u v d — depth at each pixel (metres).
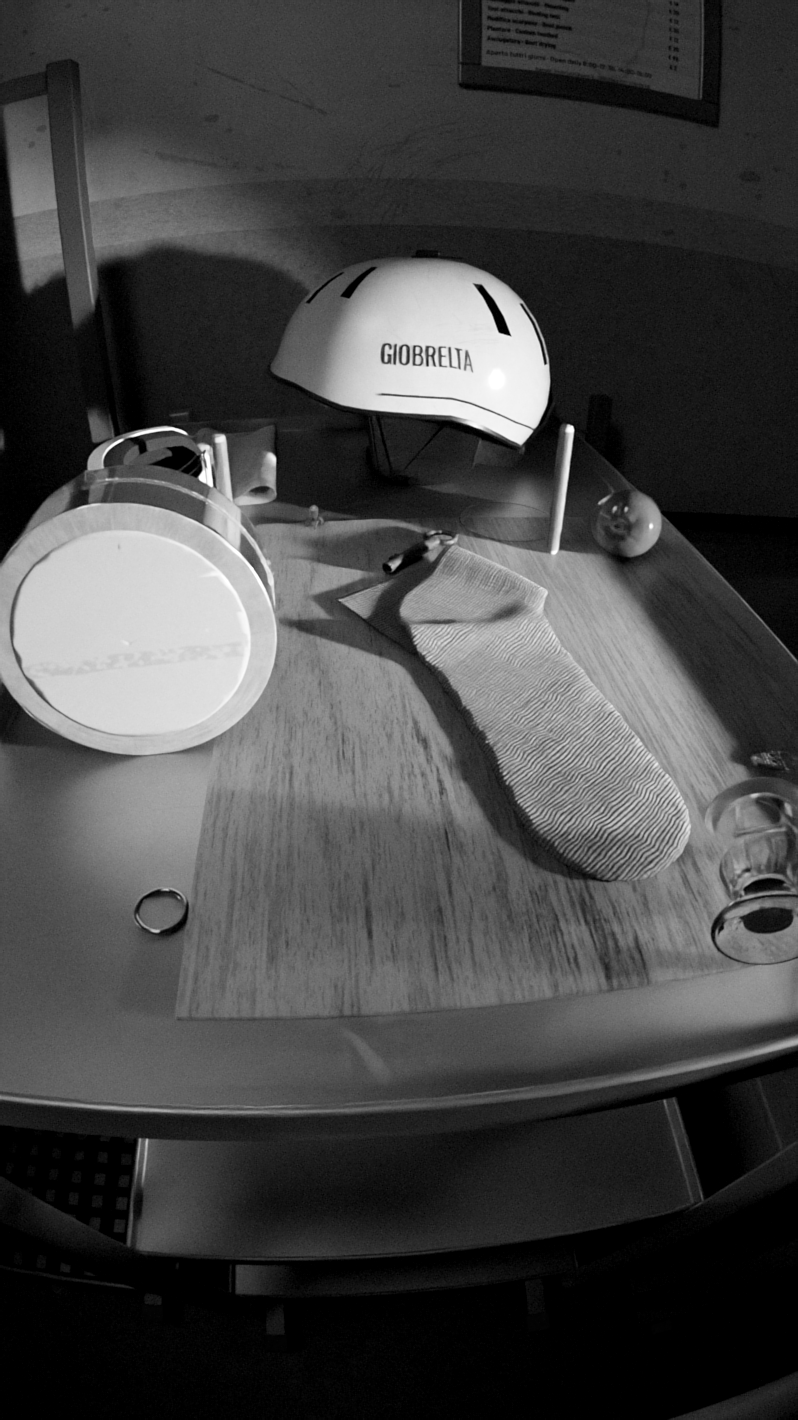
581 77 0.606
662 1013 0.224
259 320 0.799
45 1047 0.213
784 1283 0.733
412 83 0.623
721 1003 0.225
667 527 0.525
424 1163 0.495
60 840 0.292
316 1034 0.223
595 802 0.301
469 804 0.306
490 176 0.698
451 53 0.599
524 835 0.291
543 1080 0.208
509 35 0.579
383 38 0.585
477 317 0.525
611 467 0.630
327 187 0.701
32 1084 0.202
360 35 0.581
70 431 0.865
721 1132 0.589
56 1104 0.181
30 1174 0.812
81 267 0.635
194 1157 0.495
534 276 0.779
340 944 0.250
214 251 0.739
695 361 0.850
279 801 0.309
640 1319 0.637
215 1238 0.440
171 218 0.707
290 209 0.715
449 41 0.589
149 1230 0.441
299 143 0.664
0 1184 0.241
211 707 0.326
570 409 0.894
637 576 0.480
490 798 0.309
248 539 0.303
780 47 0.554
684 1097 0.680
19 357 0.792
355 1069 0.213
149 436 0.476
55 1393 0.619
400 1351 0.727
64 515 0.256
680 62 0.586
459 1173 0.487
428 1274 0.728
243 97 0.622
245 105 0.628
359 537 0.528
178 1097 0.203
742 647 0.407
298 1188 0.478
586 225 0.737
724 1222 0.368
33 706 0.308
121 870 0.280
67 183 0.575
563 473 0.464
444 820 0.299
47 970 0.239
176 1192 0.469
